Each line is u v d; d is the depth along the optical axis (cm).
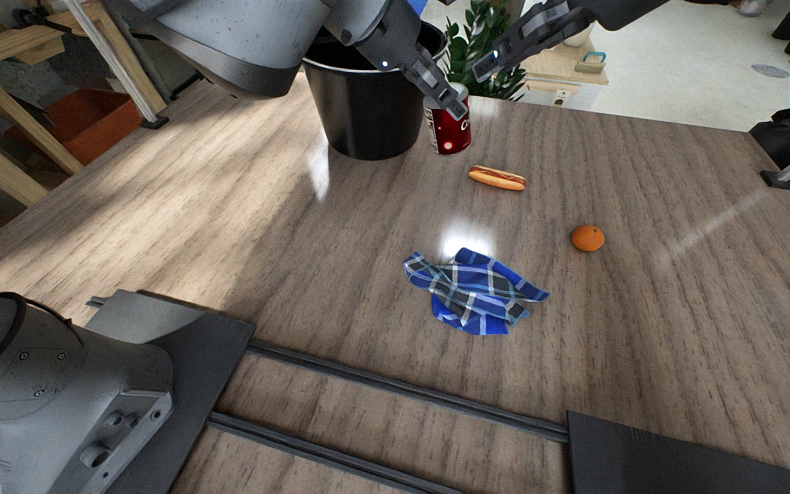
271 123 92.6
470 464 41.7
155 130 89.7
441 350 51.1
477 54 134.6
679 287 59.0
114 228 66.7
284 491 39.7
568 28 27.2
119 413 37.1
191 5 20.1
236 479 40.4
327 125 76.4
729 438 43.9
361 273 60.2
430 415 45.2
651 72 291.4
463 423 44.7
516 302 55.7
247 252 63.1
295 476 40.7
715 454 40.5
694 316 55.4
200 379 45.5
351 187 75.5
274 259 62.1
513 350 51.3
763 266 62.2
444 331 53.2
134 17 19.2
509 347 51.6
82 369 33.3
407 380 48.2
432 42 74.1
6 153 134.2
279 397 46.5
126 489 37.7
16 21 104.0
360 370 47.1
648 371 49.4
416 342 51.9
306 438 43.3
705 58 312.7
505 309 53.5
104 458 36.5
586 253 63.8
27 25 104.8
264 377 48.3
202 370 46.3
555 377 48.7
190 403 43.6
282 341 51.8
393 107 67.3
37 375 29.1
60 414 32.5
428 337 52.5
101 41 73.4
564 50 207.4
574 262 62.4
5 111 103.6
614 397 47.0
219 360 47.2
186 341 49.0
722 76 287.7
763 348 51.9
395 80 61.7
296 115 95.5
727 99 260.8
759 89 272.5
